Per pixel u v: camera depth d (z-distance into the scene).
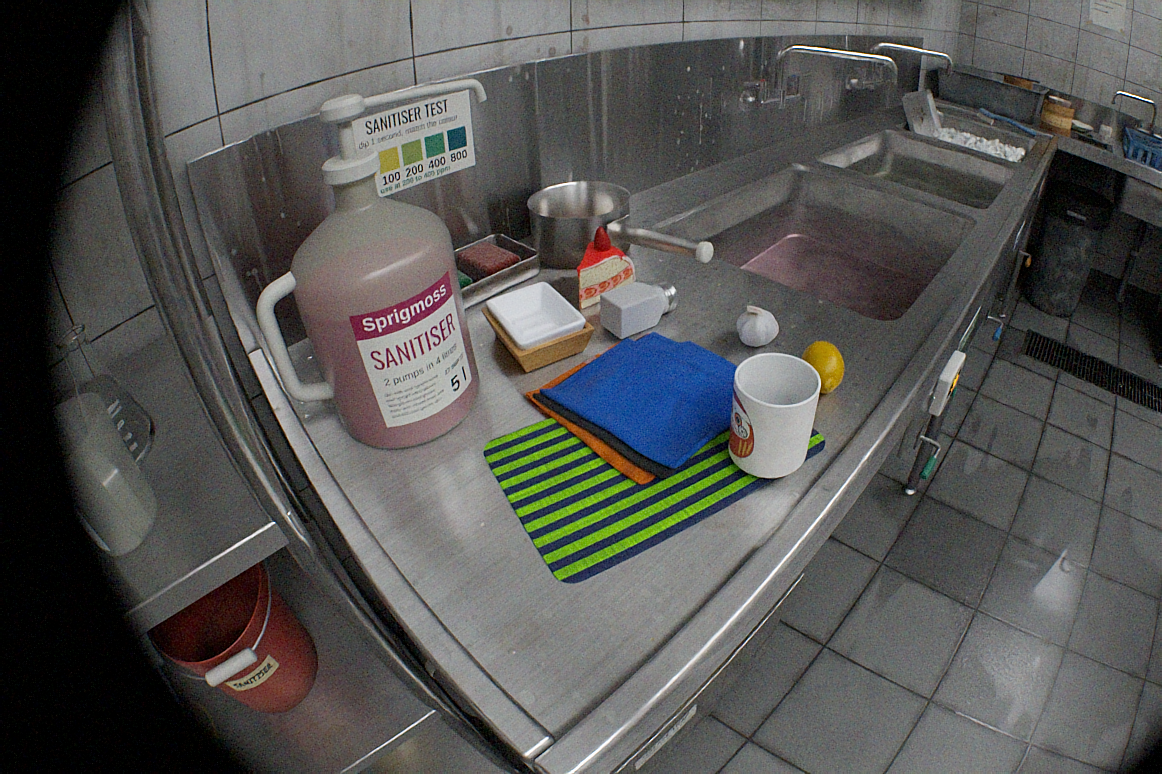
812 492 0.481
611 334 0.723
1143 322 2.387
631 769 0.720
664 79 1.089
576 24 0.900
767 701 1.032
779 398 0.546
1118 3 1.992
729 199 1.178
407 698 0.535
